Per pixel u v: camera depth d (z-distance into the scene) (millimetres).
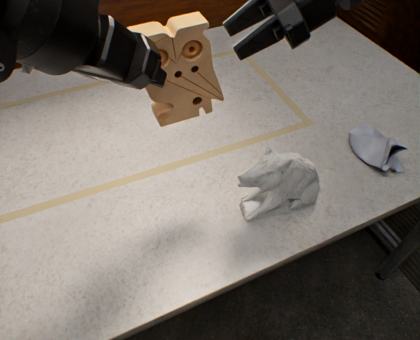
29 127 804
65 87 909
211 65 457
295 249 611
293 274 1383
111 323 522
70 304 539
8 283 559
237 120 836
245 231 633
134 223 639
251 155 760
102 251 600
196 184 703
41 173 714
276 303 1305
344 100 896
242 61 1009
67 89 903
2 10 240
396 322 1267
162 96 464
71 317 526
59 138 783
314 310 1290
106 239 616
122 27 330
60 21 266
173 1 1018
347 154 768
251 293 1328
